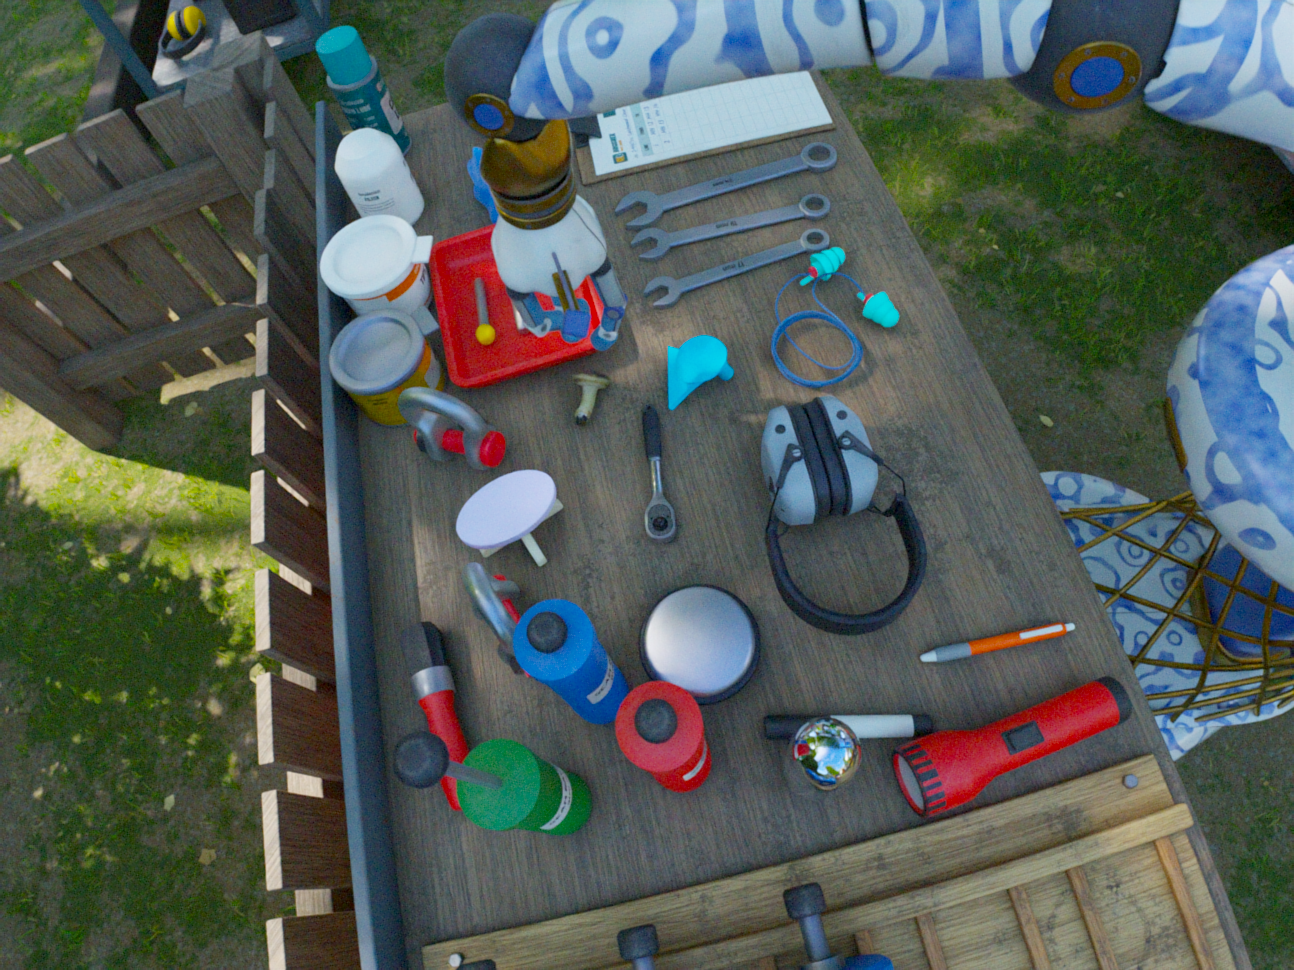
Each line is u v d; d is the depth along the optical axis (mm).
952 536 687
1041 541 673
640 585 710
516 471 780
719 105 958
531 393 818
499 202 527
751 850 603
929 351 771
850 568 688
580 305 672
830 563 693
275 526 843
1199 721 996
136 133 1266
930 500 704
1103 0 310
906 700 634
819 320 805
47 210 1336
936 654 636
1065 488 1181
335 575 692
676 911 581
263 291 980
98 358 1650
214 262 1556
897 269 819
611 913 587
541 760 515
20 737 1526
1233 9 307
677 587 704
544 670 491
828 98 946
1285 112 329
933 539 688
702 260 861
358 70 890
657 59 396
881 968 480
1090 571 1121
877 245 836
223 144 1233
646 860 611
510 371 797
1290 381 505
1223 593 1001
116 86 2220
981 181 1787
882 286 812
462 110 449
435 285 863
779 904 573
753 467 744
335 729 858
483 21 431
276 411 920
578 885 610
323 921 714
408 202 925
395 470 802
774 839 604
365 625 710
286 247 1076
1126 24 312
